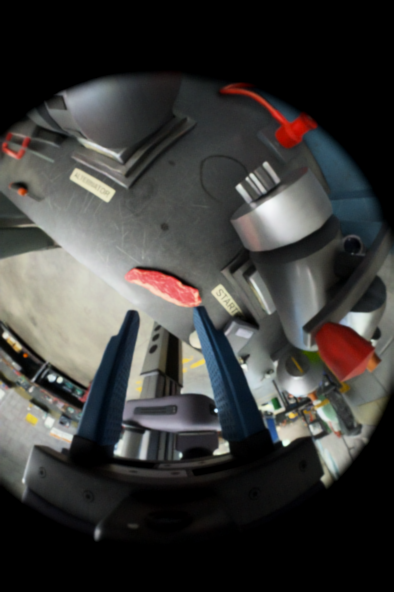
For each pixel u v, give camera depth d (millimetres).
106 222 152
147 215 146
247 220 68
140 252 177
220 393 56
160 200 133
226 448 7229
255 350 276
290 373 179
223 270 173
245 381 53
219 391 58
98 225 154
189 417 181
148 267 189
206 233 153
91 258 185
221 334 86
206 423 172
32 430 1200
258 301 188
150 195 129
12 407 1165
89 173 104
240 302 206
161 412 214
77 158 80
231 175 99
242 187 61
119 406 57
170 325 249
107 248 175
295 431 3975
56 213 136
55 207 129
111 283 209
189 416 183
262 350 275
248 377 360
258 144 55
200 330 105
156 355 513
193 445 211
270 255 78
